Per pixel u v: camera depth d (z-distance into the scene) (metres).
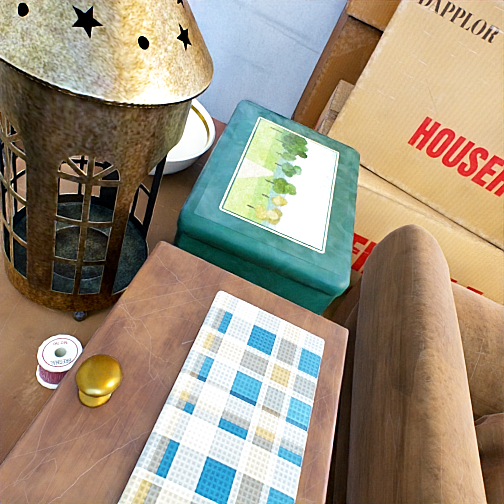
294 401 0.287
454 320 0.500
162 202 0.532
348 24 1.059
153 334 0.289
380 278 0.553
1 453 0.322
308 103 1.199
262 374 0.291
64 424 0.240
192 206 0.419
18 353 0.367
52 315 0.396
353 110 0.789
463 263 0.845
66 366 0.342
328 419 0.294
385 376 0.438
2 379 0.351
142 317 0.294
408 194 0.826
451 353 0.449
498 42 0.649
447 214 0.812
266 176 0.490
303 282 0.426
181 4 0.258
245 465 0.252
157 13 0.242
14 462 0.223
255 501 0.242
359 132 0.804
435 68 0.699
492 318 0.664
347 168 0.560
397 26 0.693
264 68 1.627
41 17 0.226
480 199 0.772
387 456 0.380
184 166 0.530
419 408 0.389
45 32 0.226
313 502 0.258
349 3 1.014
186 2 0.269
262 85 1.670
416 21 0.679
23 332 0.379
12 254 0.360
